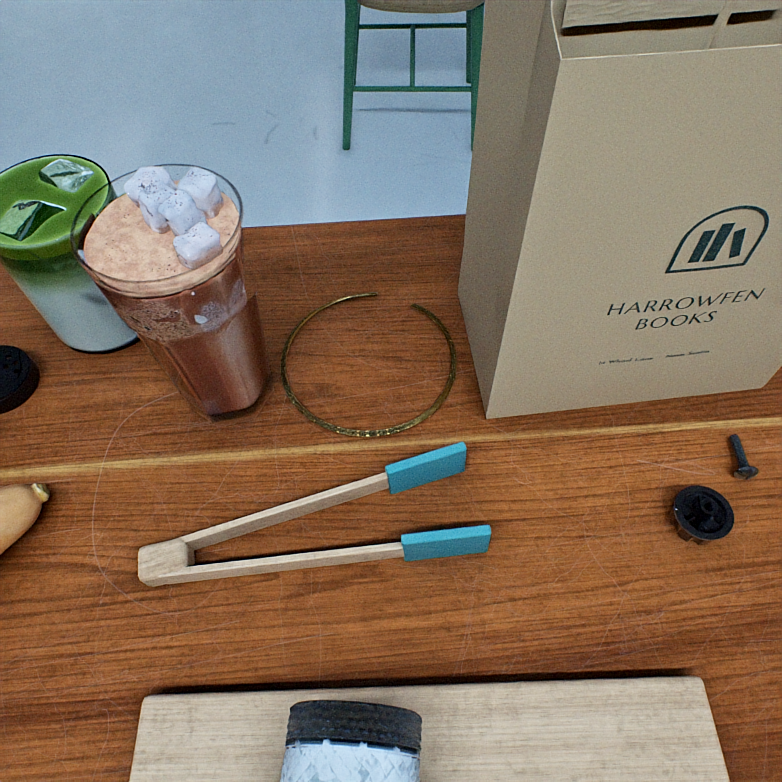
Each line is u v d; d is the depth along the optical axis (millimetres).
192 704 337
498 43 321
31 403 462
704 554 393
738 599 378
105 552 401
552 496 416
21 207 398
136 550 401
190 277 314
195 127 2122
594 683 340
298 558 373
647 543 398
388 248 538
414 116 2131
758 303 365
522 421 446
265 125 2121
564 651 365
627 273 329
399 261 530
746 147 268
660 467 425
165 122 2140
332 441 440
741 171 279
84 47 2397
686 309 360
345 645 369
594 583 385
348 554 373
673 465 426
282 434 444
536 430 442
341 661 364
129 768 338
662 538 399
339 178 1971
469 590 384
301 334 491
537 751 323
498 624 373
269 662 365
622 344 383
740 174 280
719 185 284
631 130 256
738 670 358
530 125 277
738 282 345
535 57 283
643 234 306
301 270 527
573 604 379
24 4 2577
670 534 400
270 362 477
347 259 532
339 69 2287
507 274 345
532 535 402
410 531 405
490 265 412
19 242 387
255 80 2261
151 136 2101
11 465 435
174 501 419
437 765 320
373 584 387
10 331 498
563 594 382
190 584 389
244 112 2161
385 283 517
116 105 2197
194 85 2251
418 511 412
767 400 451
